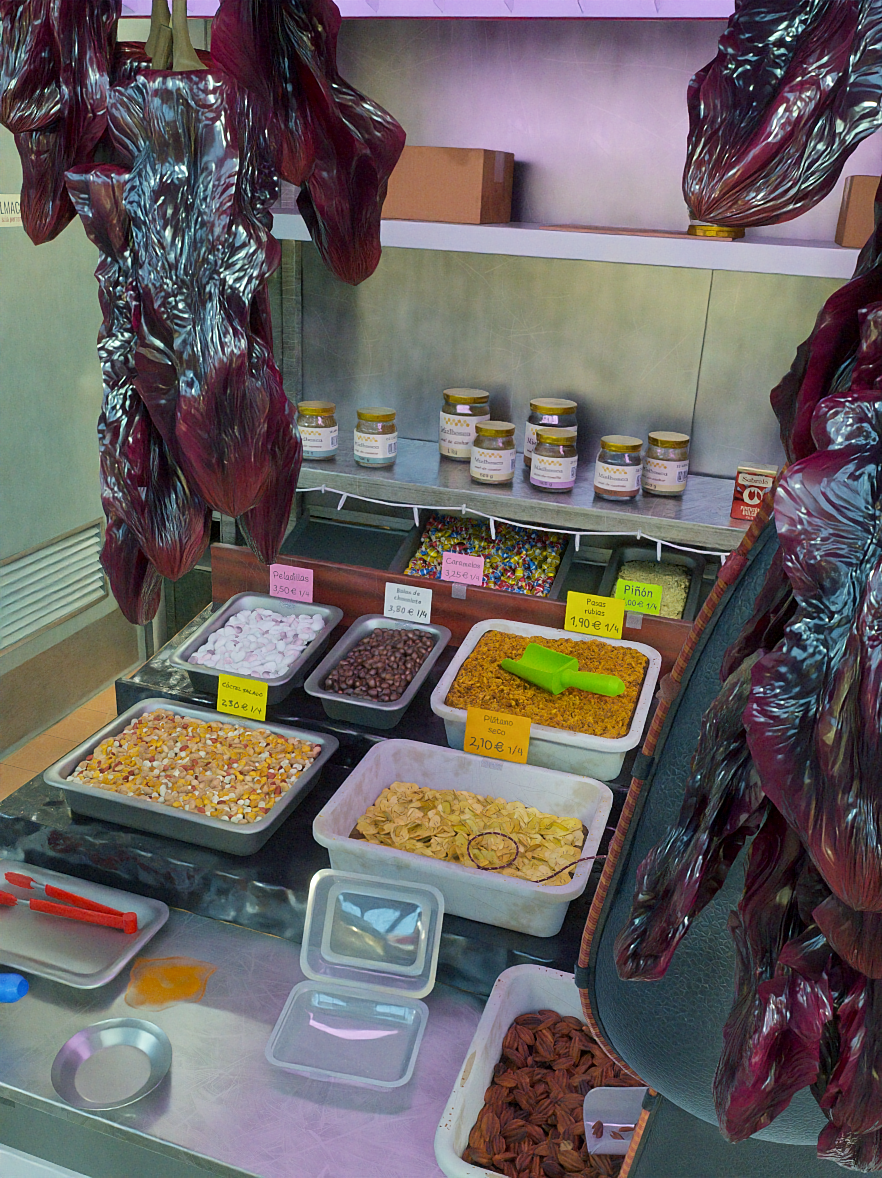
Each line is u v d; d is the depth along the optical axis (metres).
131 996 1.283
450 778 1.541
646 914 0.327
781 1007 0.311
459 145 1.907
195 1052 1.206
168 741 1.572
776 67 0.216
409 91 1.904
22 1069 1.172
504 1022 1.180
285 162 0.315
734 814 0.296
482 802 1.511
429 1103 1.155
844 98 0.214
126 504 0.311
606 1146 1.046
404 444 2.080
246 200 0.283
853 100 0.214
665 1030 0.492
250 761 1.551
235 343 0.277
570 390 1.990
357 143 0.321
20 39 0.279
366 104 0.318
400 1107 1.148
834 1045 0.309
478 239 1.641
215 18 0.285
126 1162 1.216
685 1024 0.484
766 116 0.210
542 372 1.996
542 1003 1.219
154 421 0.294
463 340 2.025
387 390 2.111
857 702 0.237
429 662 1.713
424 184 1.719
